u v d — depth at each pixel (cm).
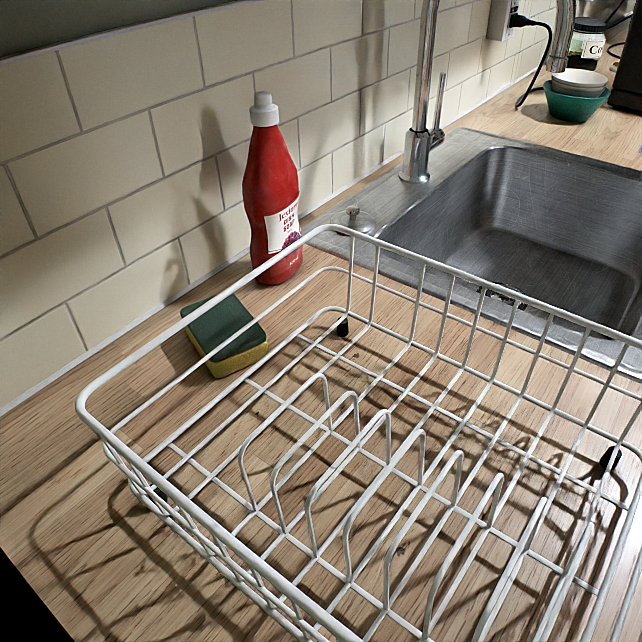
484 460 44.2
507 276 92.7
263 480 43.3
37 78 39.9
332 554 38.3
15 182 41.9
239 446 46.0
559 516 40.0
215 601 35.9
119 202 51.0
